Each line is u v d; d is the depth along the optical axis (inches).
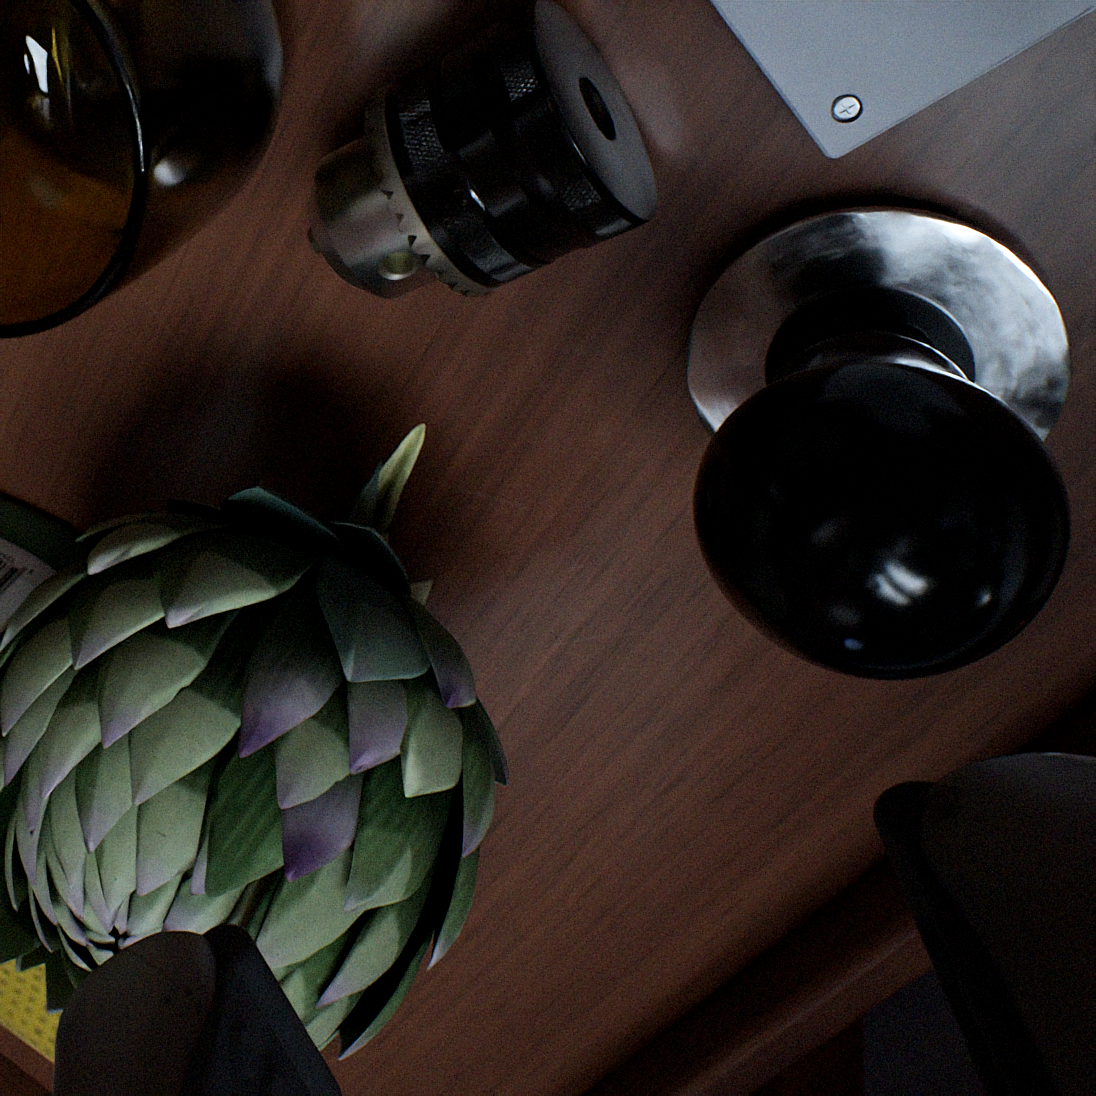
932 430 7.10
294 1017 3.27
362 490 10.42
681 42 9.73
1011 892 2.32
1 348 13.91
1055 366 9.11
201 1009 3.04
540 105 8.66
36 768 9.22
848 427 7.25
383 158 9.39
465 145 9.02
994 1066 2.32
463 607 12.63
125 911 8.85
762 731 11.74
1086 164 8.91
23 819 9.33
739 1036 12.26
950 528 6.87
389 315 11.72
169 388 13.14
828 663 7.45
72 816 8.97
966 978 2.27
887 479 7.01
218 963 3.17
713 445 8.03
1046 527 7.04
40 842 9.36
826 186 9.69
